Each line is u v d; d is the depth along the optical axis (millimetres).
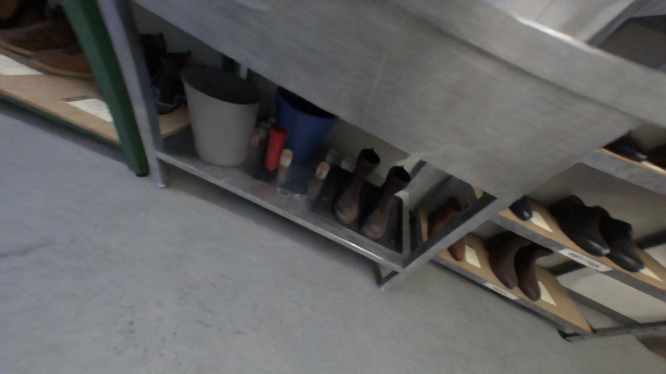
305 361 685
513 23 362
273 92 1132
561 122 427
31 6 985
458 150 496
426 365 822
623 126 429
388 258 832
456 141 486
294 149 954
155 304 649
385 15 392
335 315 809
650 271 973
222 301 707
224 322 674
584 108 410
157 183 888
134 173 899
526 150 466
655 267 1024
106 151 924
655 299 1329
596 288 1379
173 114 984
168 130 907
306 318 765
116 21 540
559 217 1016
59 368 538
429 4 368
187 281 710
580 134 433
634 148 702
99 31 593
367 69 445
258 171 884
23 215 699
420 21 386
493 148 477
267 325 708
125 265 687
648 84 377
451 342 924
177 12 477
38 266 634
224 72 781
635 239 1145
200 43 1086
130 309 627
